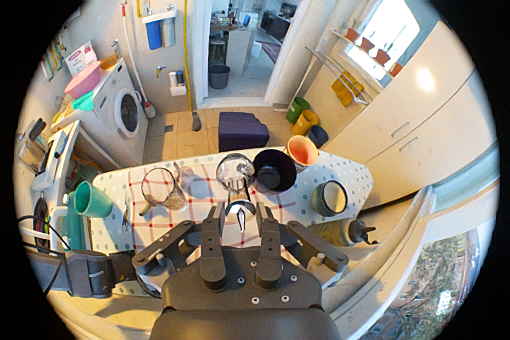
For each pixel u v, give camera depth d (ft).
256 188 1.088
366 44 2.020
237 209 0.488
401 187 1.813
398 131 1.726
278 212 1.192
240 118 4.214
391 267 0.596
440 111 0.800
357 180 1.589
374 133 2.253
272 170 1.294
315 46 3.411
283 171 1.245
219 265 0.192
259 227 0.420
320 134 4.950
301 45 3.372
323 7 1.980
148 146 3.978
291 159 1.131
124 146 2.627
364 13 1.655
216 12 5.849
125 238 0.783
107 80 1.537
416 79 1.027
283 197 1.256
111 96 1.832
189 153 4.250
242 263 0.231
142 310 0.651
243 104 5.654
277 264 0.201
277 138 5.300
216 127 4.871
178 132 4.446
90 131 1.628
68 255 0.192
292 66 4.179
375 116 2.131
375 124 2.180
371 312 0.340
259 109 5.738
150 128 4.241
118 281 0.462
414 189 1.538
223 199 1.130
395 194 1.948
